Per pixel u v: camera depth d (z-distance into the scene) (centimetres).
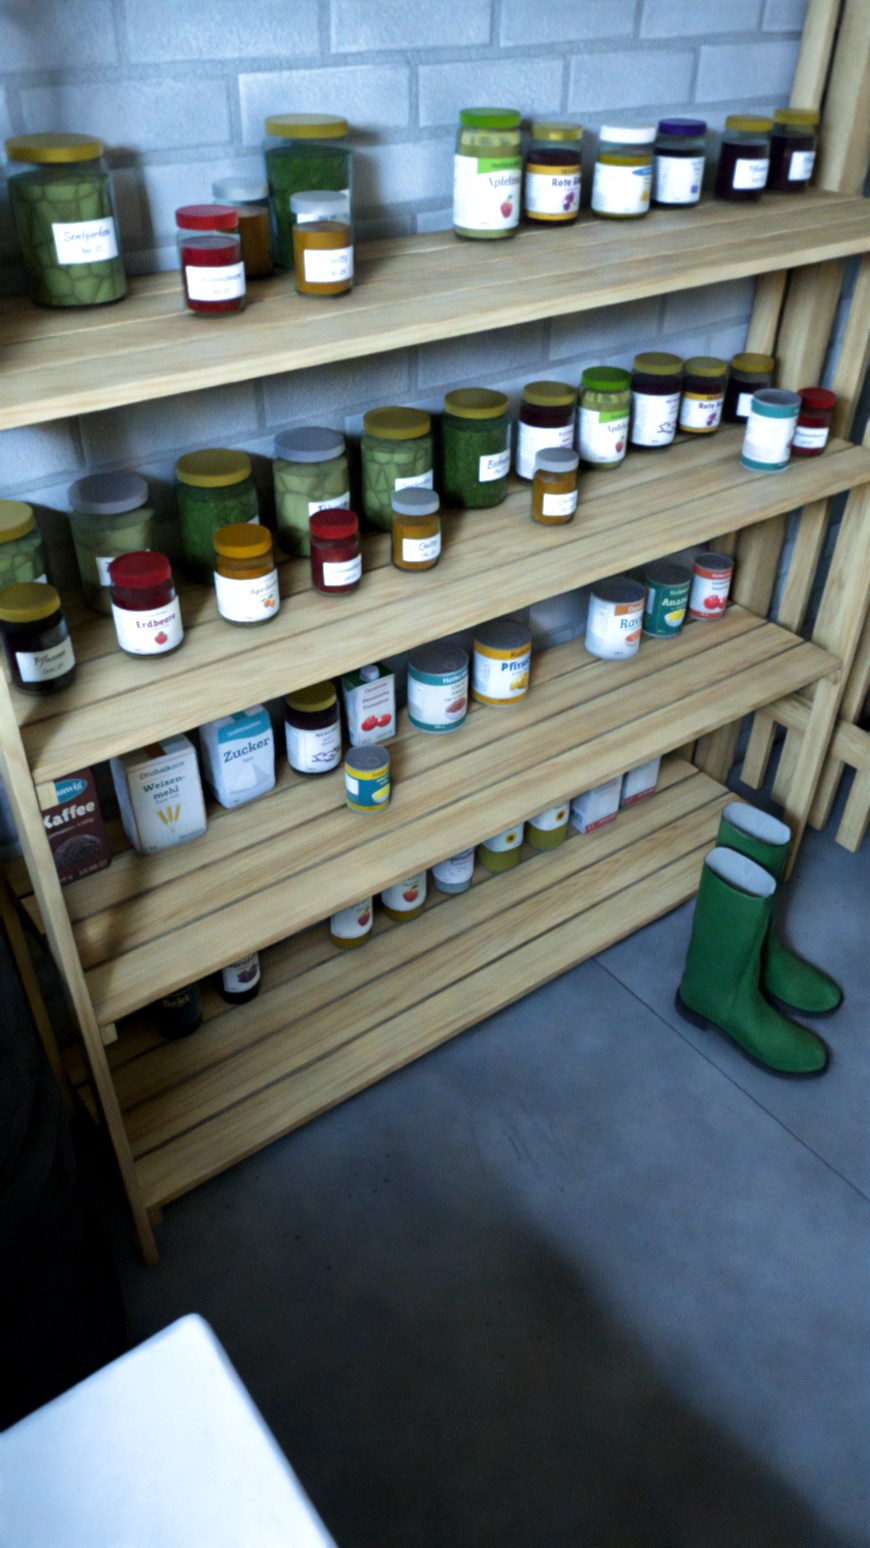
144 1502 68.6
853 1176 182.9
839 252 145.8
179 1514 68.2
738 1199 179.3
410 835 163.6
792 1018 209.2
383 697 177.8
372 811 167.2
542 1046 203.2
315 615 138.3
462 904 212.3
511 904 212.5
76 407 96.2
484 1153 185.4
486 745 182.9
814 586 254.3
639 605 197.9
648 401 176.2
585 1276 168.8
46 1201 120.5
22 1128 114.2
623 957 221.0
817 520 216.1
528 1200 178.7
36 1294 120.6
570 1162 184.3
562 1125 189.9
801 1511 144.1
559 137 142.0
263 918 149.6
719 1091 195.9
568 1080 197.3
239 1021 189.1
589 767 177.4
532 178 146.0
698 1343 161.0
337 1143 186.6
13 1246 114.1
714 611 214.1
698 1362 158.9
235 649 131.6
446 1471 147.3
